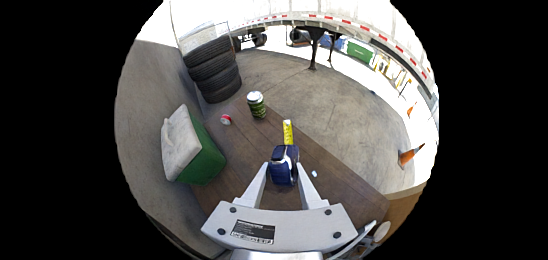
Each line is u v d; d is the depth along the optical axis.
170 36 0.665
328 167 0.296
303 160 0.323
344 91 1.799
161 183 0.110
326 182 0.264
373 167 0.823
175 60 0.959
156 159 0.149
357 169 0.877
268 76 2.217
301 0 0.774
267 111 0.469
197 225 0.108
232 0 1.311
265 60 2.965
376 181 0.684
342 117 1.386
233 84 1.706
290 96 1.725
